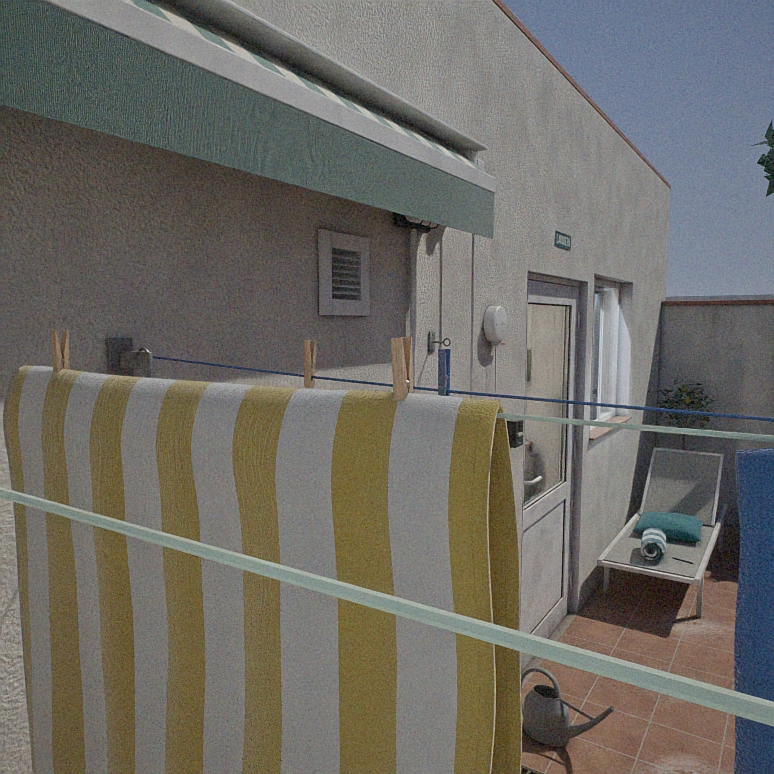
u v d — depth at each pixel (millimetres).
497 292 2662
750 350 5540
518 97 2735
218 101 1106
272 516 564
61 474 754
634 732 2849
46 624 810
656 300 5679
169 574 658
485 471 452
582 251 3667
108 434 687
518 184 2791
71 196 1091
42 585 808
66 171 1081
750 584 380
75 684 789
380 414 513
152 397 664
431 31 2084
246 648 609
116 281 1172
